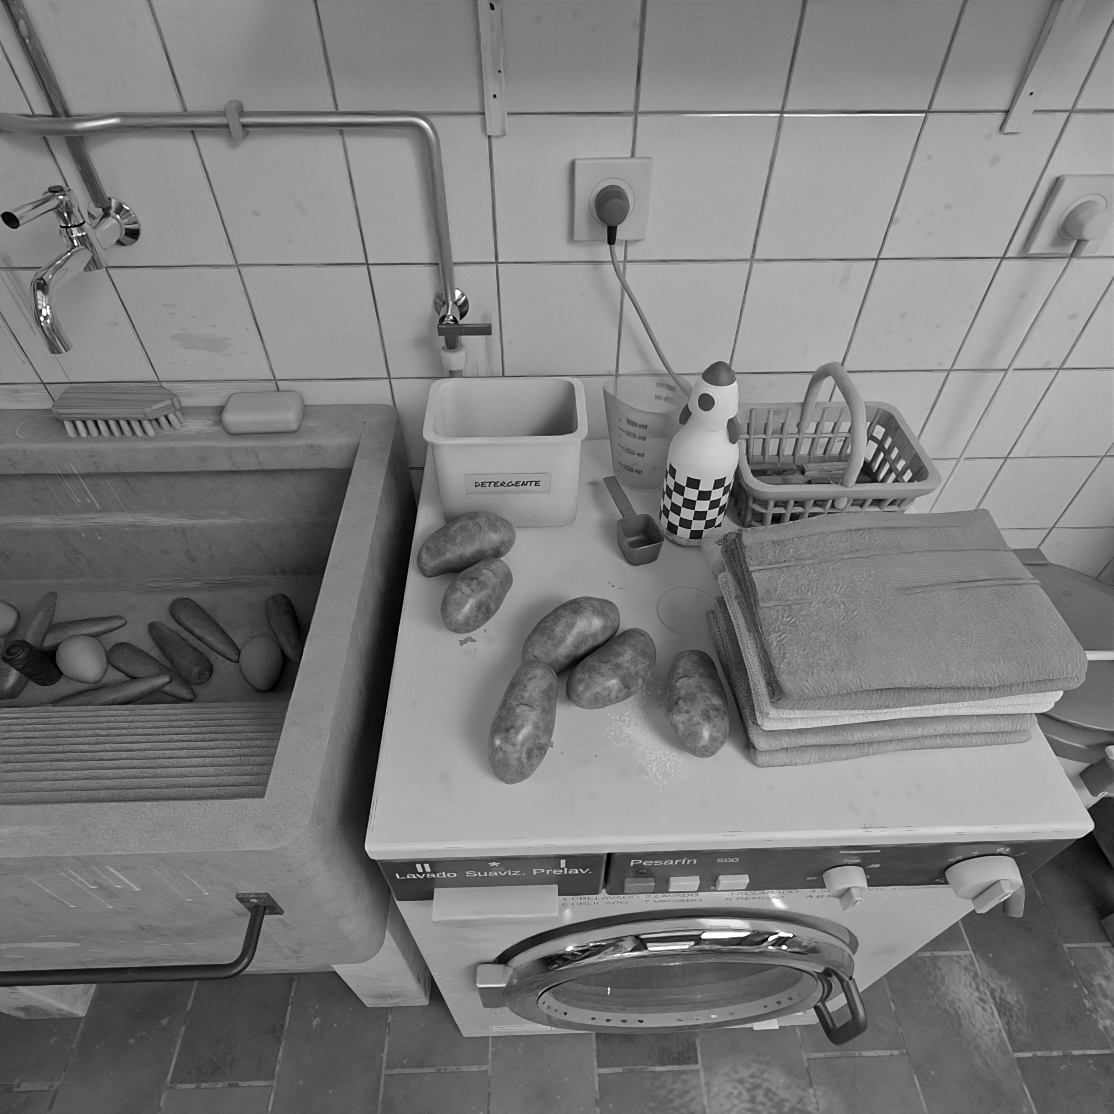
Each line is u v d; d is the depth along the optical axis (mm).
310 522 1056
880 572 575
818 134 737
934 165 762
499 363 921
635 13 658
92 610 1089
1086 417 1015
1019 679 530
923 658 527
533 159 746
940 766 599
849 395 703
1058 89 713
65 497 1006
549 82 696
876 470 837
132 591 1117
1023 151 755
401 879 601
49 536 1061
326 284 838
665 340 905
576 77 693
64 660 961
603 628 640
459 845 553
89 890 591
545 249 815
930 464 748
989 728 587
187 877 577
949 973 1244
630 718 630
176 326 870
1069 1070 1148
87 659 967
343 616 697
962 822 565
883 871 623
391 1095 1122
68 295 837
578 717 630
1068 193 774
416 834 557
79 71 677
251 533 1069
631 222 782
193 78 684
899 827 562
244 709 875
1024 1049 1167
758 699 578
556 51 677
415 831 558
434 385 768
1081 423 1023
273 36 662
